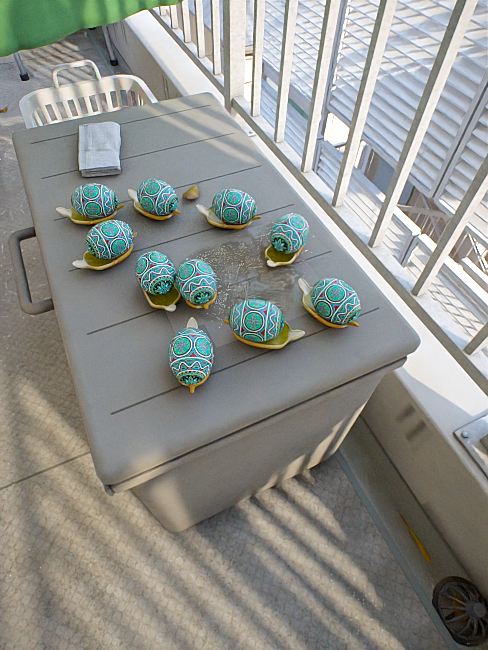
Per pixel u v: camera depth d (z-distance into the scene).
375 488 0.759
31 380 0.876
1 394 0.856
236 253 0.508
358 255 0.833
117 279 0.482
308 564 0.684
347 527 0.718
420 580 0.676
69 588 0.660
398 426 0.724
